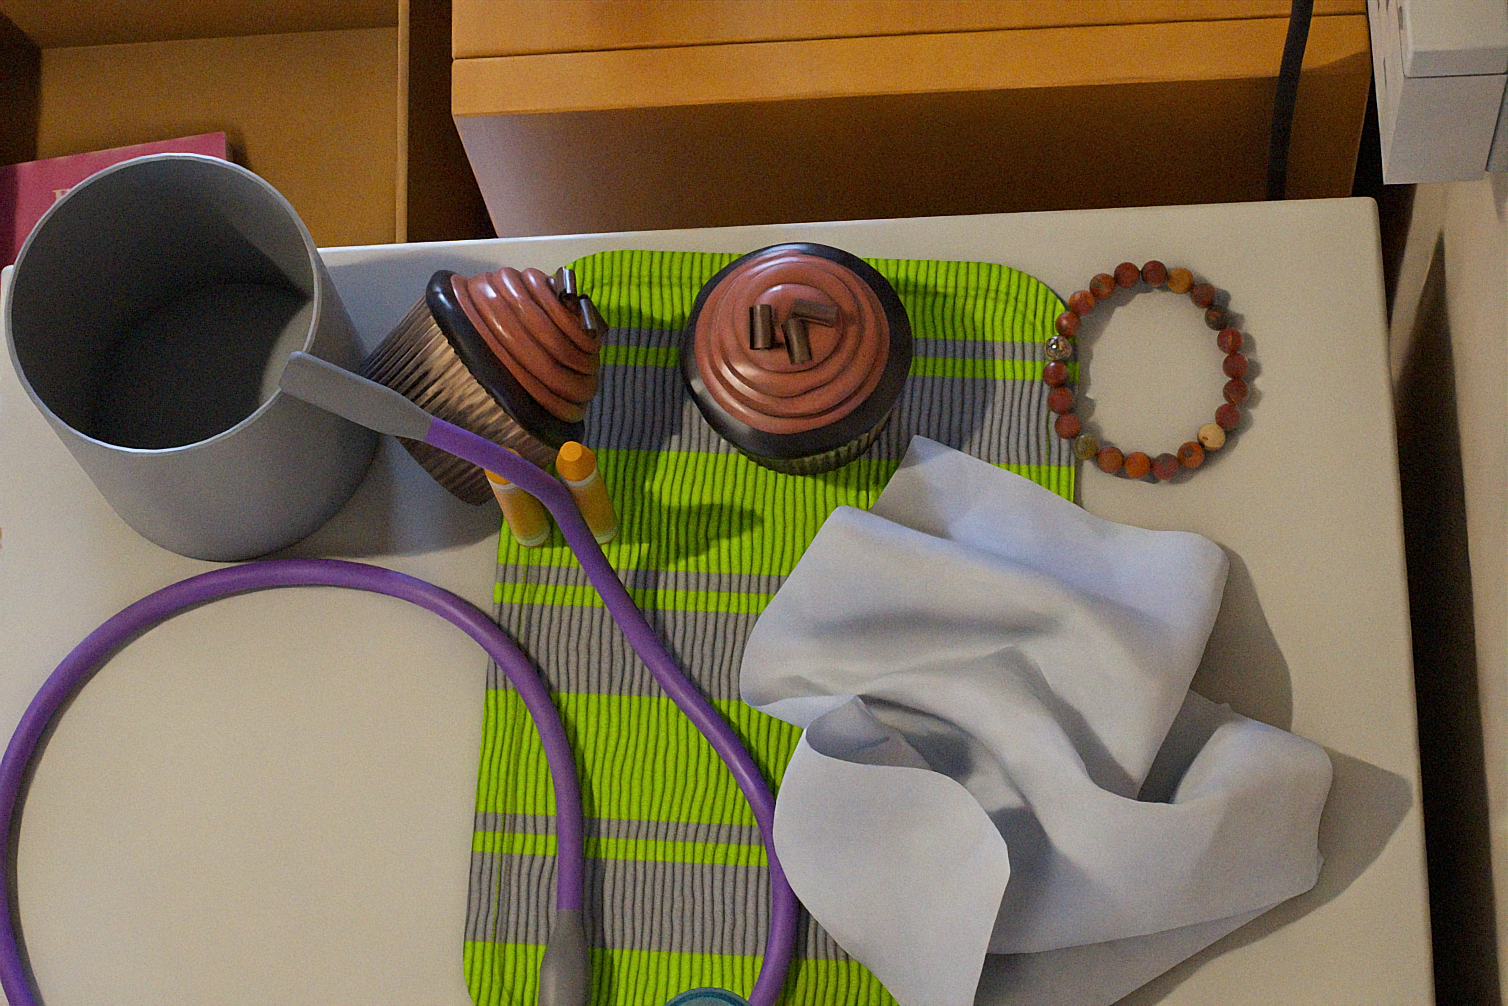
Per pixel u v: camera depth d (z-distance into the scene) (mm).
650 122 1209
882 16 1201
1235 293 1164
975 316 1164
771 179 1255
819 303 1104
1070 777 1053
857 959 1089
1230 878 1072
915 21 1200
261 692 1148
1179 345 1160
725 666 1136
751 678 1118
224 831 1135
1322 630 1129
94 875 1134
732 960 1109
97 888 1132
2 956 1120
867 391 1116
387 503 1163
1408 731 1118
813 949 1108
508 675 1135
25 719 1143
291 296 1183
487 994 1111
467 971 1113
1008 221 1177
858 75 1195
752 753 1127
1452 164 1013
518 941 1115
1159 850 1054
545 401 1116
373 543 1160
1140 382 1157
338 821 1134
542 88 1202
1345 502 1141
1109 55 1191
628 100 1198
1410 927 1100
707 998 959
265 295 1184
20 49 2103
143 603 1151
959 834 1048
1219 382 1156
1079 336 1163
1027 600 1077
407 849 1129
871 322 1113
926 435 1154
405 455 1168
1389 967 1097
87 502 1171
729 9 1206
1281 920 1104
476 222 2038
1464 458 1168
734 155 1236
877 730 1070
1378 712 1120
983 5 1200
